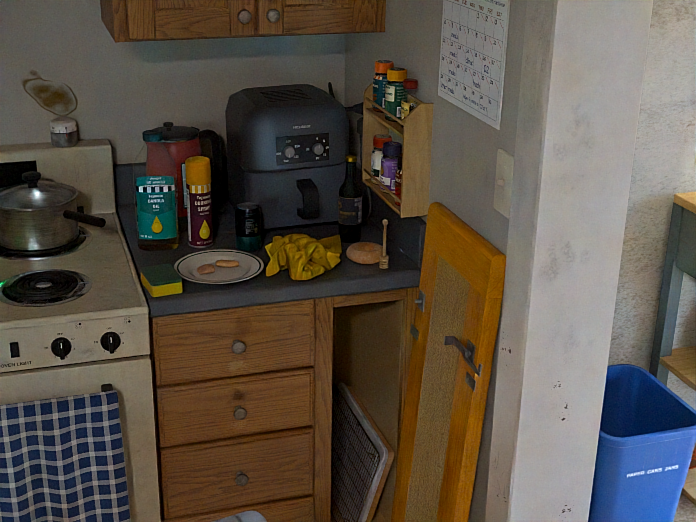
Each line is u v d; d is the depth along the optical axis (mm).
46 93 2488
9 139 2502
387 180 2326
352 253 2281
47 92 2487
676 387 3113
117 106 2551
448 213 2074
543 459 1931
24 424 2000
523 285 1802
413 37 2213
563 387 1882
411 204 2212
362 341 2730
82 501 2098
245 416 2232
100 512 2122
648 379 2909
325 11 2294
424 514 2214
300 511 2400
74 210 2342
